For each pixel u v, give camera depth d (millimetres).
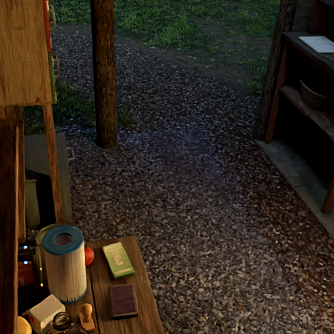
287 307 2314
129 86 4349
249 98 4295
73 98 4069
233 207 2941
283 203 3000
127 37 5493
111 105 3229
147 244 2616
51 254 1158
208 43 5505
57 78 4348
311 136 3761
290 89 3314
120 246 1434
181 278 2415
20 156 1833
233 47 5440
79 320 1219
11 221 862
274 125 3530
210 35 5755
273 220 2850
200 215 2887
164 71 4707
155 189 3043
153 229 2720
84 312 1162
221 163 3356
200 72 4743
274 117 3484
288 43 3141
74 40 5294
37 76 2048
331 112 3045
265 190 3108
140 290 1316
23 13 1878
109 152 3407
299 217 2891
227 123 3864
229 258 2562
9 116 2713
